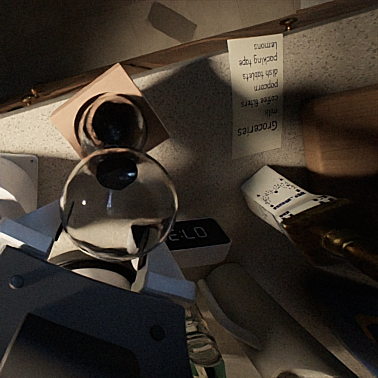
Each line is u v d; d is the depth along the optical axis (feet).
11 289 0.313
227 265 1.126
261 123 0.965
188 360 0.242
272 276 1.132
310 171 0.958
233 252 1.130
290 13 3.207
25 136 1.132
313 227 0.713
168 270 0.366
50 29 3.869
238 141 1.002
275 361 0.804
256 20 3.319
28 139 1.134
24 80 4.092
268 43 0.885
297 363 0.782
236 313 0.932
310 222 0.712
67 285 0.323
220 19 3.435
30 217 0.448
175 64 1.050
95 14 3.731
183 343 0.253
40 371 0.207
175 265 0.375
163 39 3.665
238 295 0.969
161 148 1.065
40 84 2.692
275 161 0.993
